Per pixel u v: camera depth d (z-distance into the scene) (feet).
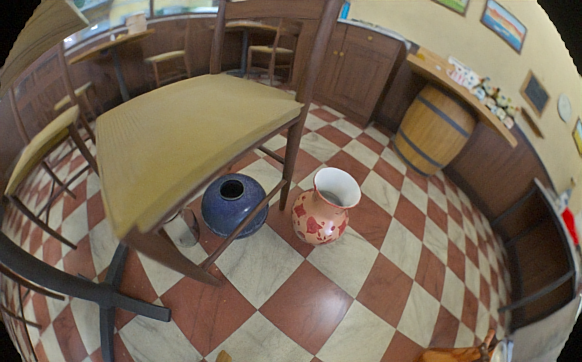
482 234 2.800
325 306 1.541
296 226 1.517
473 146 3.018
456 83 1.560
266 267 1.729
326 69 4.129
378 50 2.831
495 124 1.296
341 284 1.724
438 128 2.521
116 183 0.398
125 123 0.625
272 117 0.794
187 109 0.767
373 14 2.823
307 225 1.424
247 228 1.568
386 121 4.975
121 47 2.306
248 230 1.588
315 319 1.438
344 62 3.658
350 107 4.423
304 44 3.945
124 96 3.011
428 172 3.375
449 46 2.005
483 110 1.389
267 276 1.667
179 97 0.875
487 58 1.296
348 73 3.793
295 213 1.523
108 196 0.357
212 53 1.102
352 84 3.935
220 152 0.578
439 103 2.292
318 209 1.365
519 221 2.094
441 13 1.463
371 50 2.944
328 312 1.500
